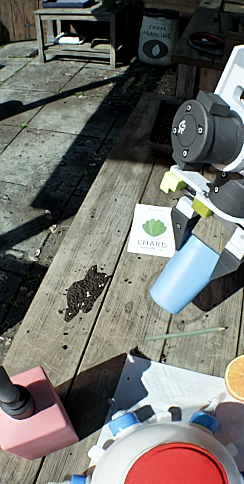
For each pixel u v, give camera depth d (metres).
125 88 2.788
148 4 2.988
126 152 0.842
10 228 1.749
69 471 0.394
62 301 0.571
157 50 2.992
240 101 0.310
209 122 0.277
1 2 3.317
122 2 2.974
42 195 1.913
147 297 0.579
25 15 3.487
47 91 2.778
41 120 2.447
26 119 2.461
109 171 0.793
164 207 0.715
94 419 0.445
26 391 0.321
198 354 0.512
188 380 0.482
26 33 3.663
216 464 0.296
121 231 0.674
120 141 0.873
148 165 0.808
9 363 0.495
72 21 3.315
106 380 0.484
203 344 0.523
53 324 0.543
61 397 0.465
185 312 0.561
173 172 0.414
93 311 0.560
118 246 0.650
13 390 0.297
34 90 2.800
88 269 0.615
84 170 2.061
